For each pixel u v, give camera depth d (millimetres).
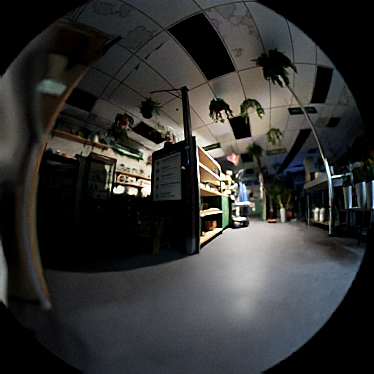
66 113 1802
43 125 325
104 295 462
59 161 2041
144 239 1618
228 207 2924
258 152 3468
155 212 1855
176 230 1560
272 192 3589
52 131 1693
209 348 152
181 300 508
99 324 231
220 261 1019
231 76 1317
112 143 3323
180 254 1300
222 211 2335
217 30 526
